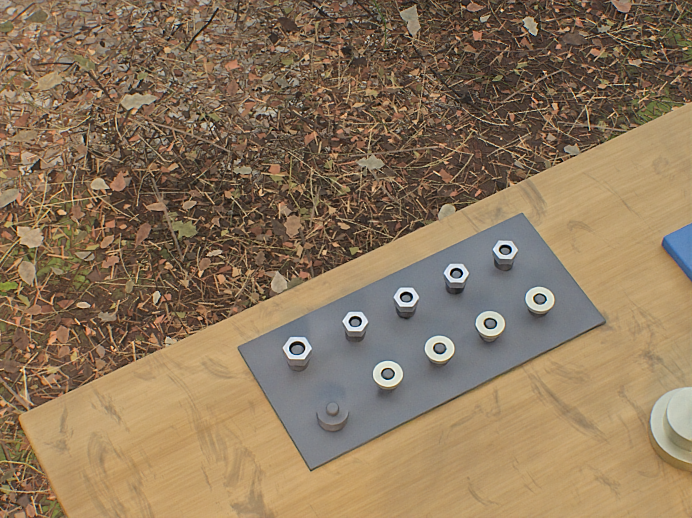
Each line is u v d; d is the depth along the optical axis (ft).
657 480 3.544
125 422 3.651
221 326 3.802
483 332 3.712
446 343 3.696
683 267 3.860
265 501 3.527
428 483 3.548
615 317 3.801
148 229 7.039
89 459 3.596
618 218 3.975
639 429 3.621
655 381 3.695
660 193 4.020
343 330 3.775
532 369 3.719
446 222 3.976
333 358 3.730
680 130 4.141
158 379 3.718
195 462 3.587
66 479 3.567
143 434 3.632
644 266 3.888
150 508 3.521
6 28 7.775
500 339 3.754
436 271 3.872
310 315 3.802
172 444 3.615
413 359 3.725
